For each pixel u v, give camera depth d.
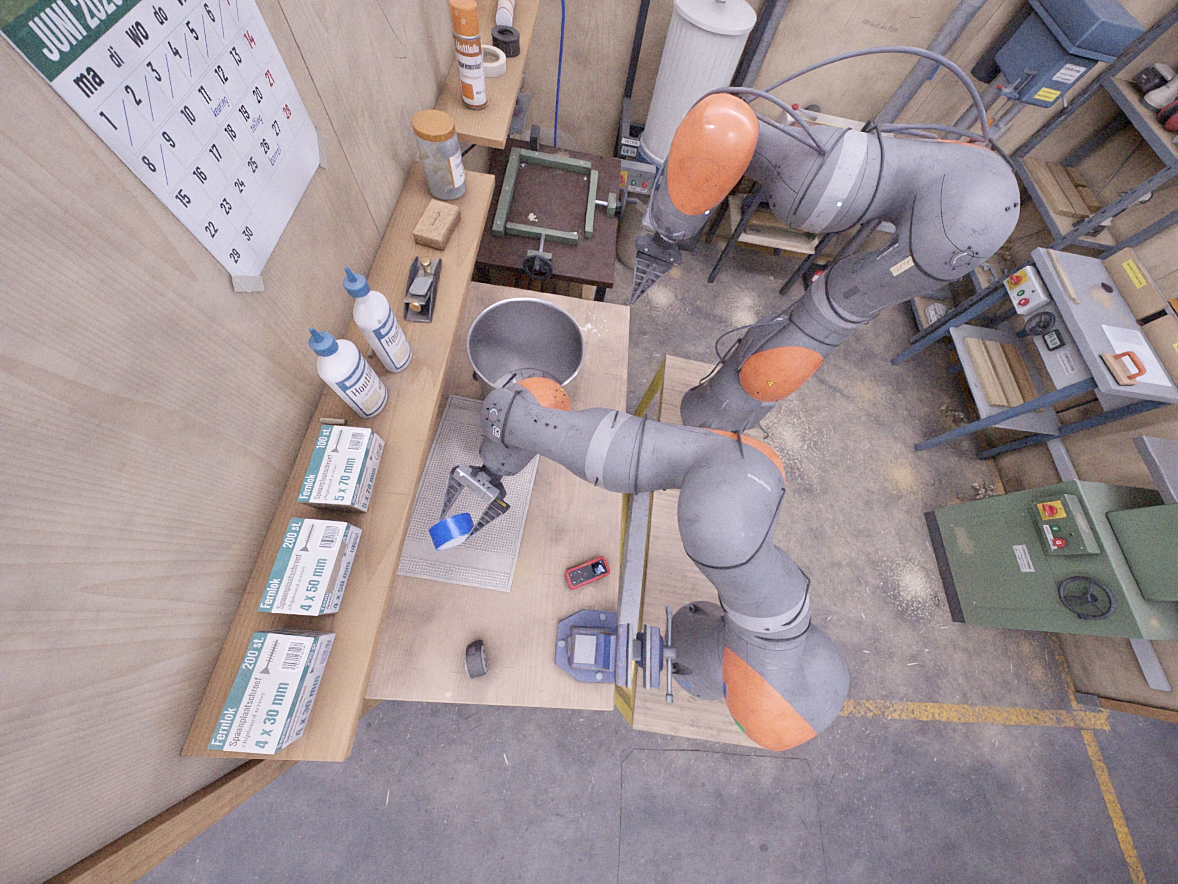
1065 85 1.564
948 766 1.766
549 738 1.597
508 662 0.906
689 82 1.676
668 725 0.953
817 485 2.223
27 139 0.285
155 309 0.387
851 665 1.874
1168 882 1.713
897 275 0.618
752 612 0.563
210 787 0.524
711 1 1.542
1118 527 1.519
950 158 0.560
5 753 0.314
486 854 1.437
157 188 0.373
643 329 2.475
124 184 0.348
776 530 2.083
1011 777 1.785
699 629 0.928
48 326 0.309
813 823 1.613
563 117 2.249
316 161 0.589
